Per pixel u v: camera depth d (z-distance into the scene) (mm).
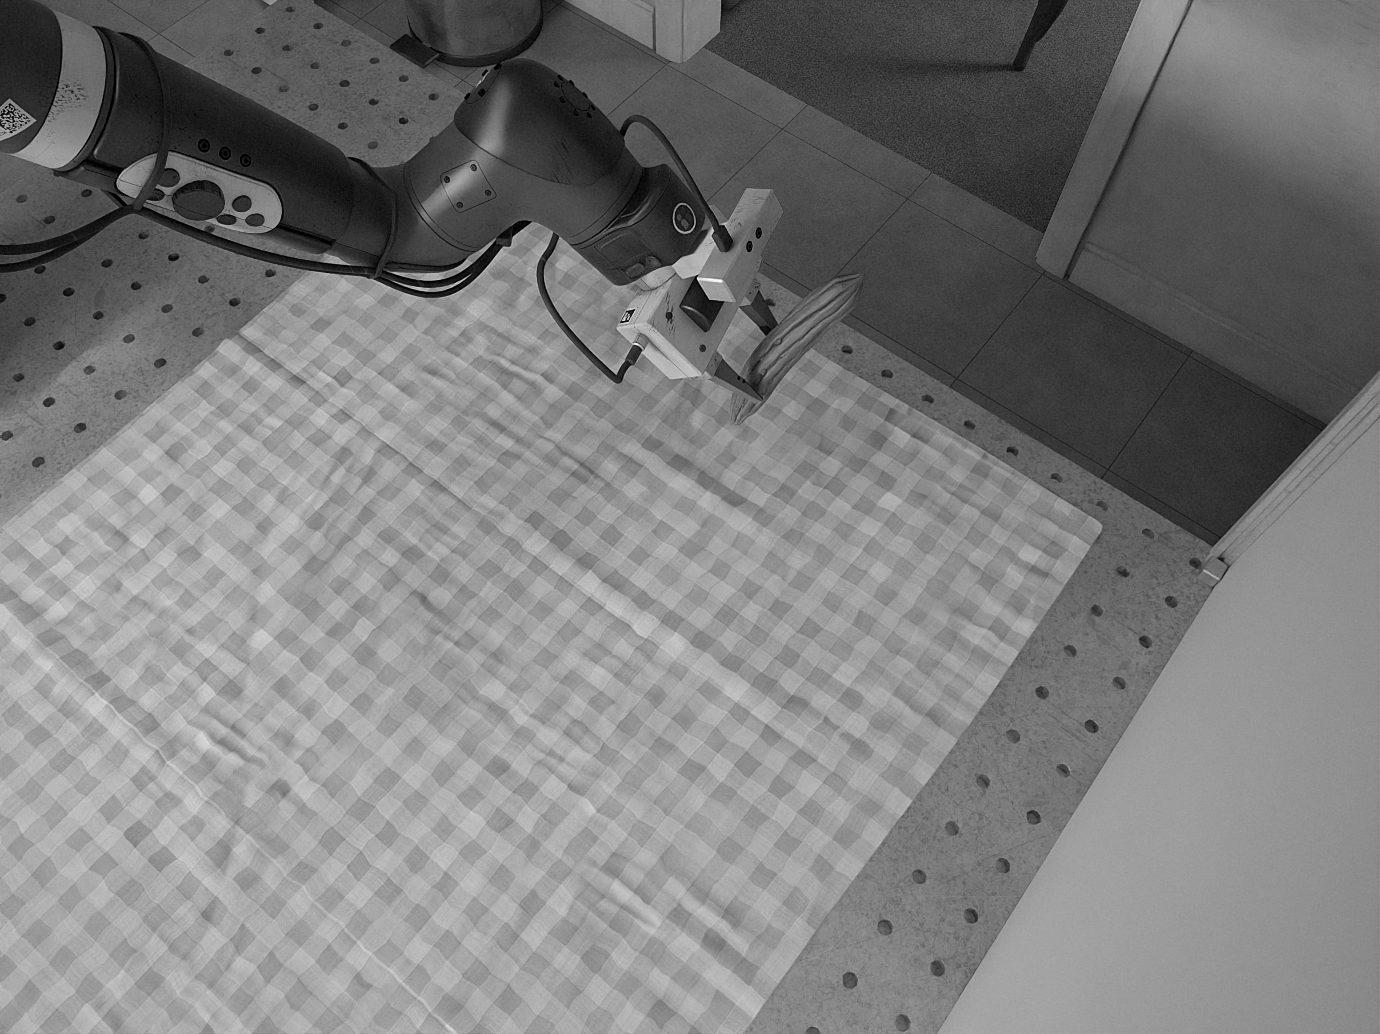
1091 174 1913
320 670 1010
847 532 1078
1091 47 2422
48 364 1164
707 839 943
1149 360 2041
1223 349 2005
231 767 969
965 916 928
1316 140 1638
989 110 2332
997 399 2000
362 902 918
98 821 947
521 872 930
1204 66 1666
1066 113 2330
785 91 2355
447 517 1083
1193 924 461
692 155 2269
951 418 1140
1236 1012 362
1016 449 1126
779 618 1036
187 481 1100
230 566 1058
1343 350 1864
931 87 2363
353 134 1318
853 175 2246
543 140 800
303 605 1040
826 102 2341
